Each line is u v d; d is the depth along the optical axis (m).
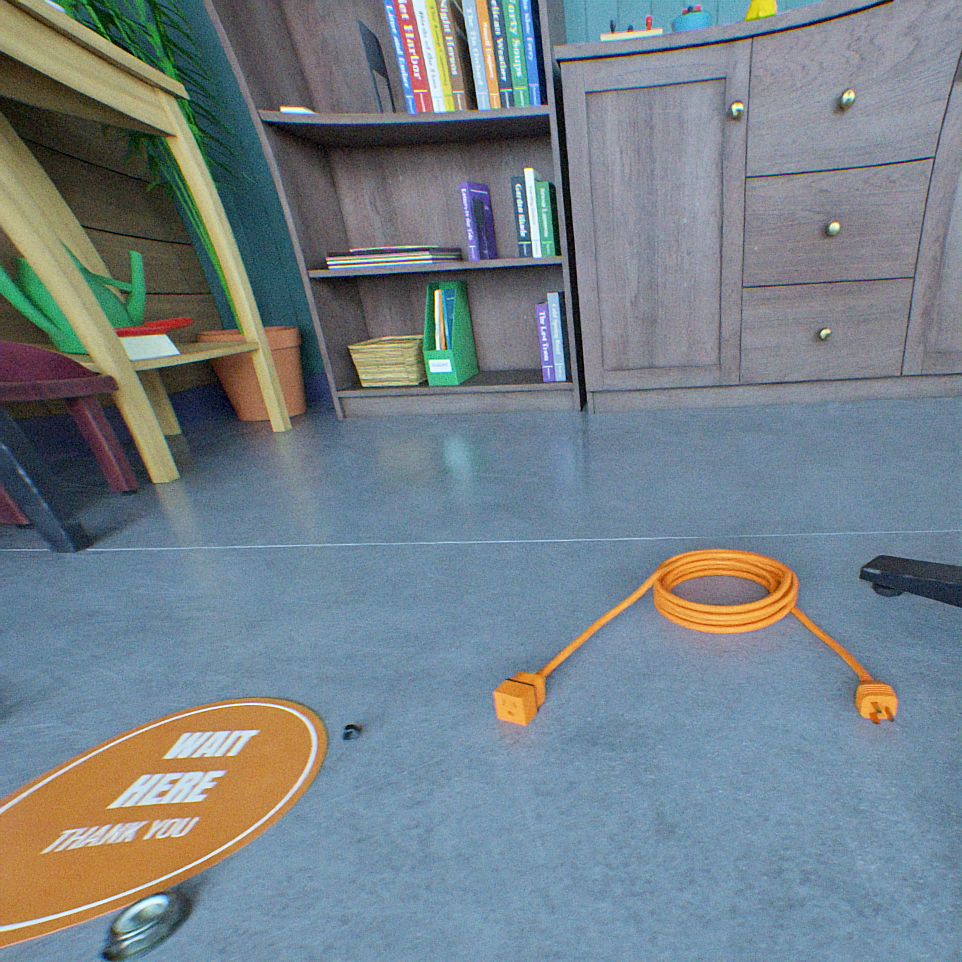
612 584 0.928
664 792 0.560
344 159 2.065
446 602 0.906
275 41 1.894
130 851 0.542
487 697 0.699
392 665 0.768
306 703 0.710
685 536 1.075
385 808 0.564
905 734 0.611
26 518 1.259
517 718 0.653
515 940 0.447
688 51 1.575
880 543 1.003
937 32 1.549
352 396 2.075
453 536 1.133
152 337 1.563
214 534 1.206
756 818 0.530
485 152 2.023
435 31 1.709
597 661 0.749
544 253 1.903
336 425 2.033
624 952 0.435
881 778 0.562
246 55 1.769
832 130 1.618
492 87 1.735
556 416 1.994
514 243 2.131
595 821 0.536
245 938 0.463
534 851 0.513
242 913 0.481
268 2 1.903
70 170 1.916
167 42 1.922
